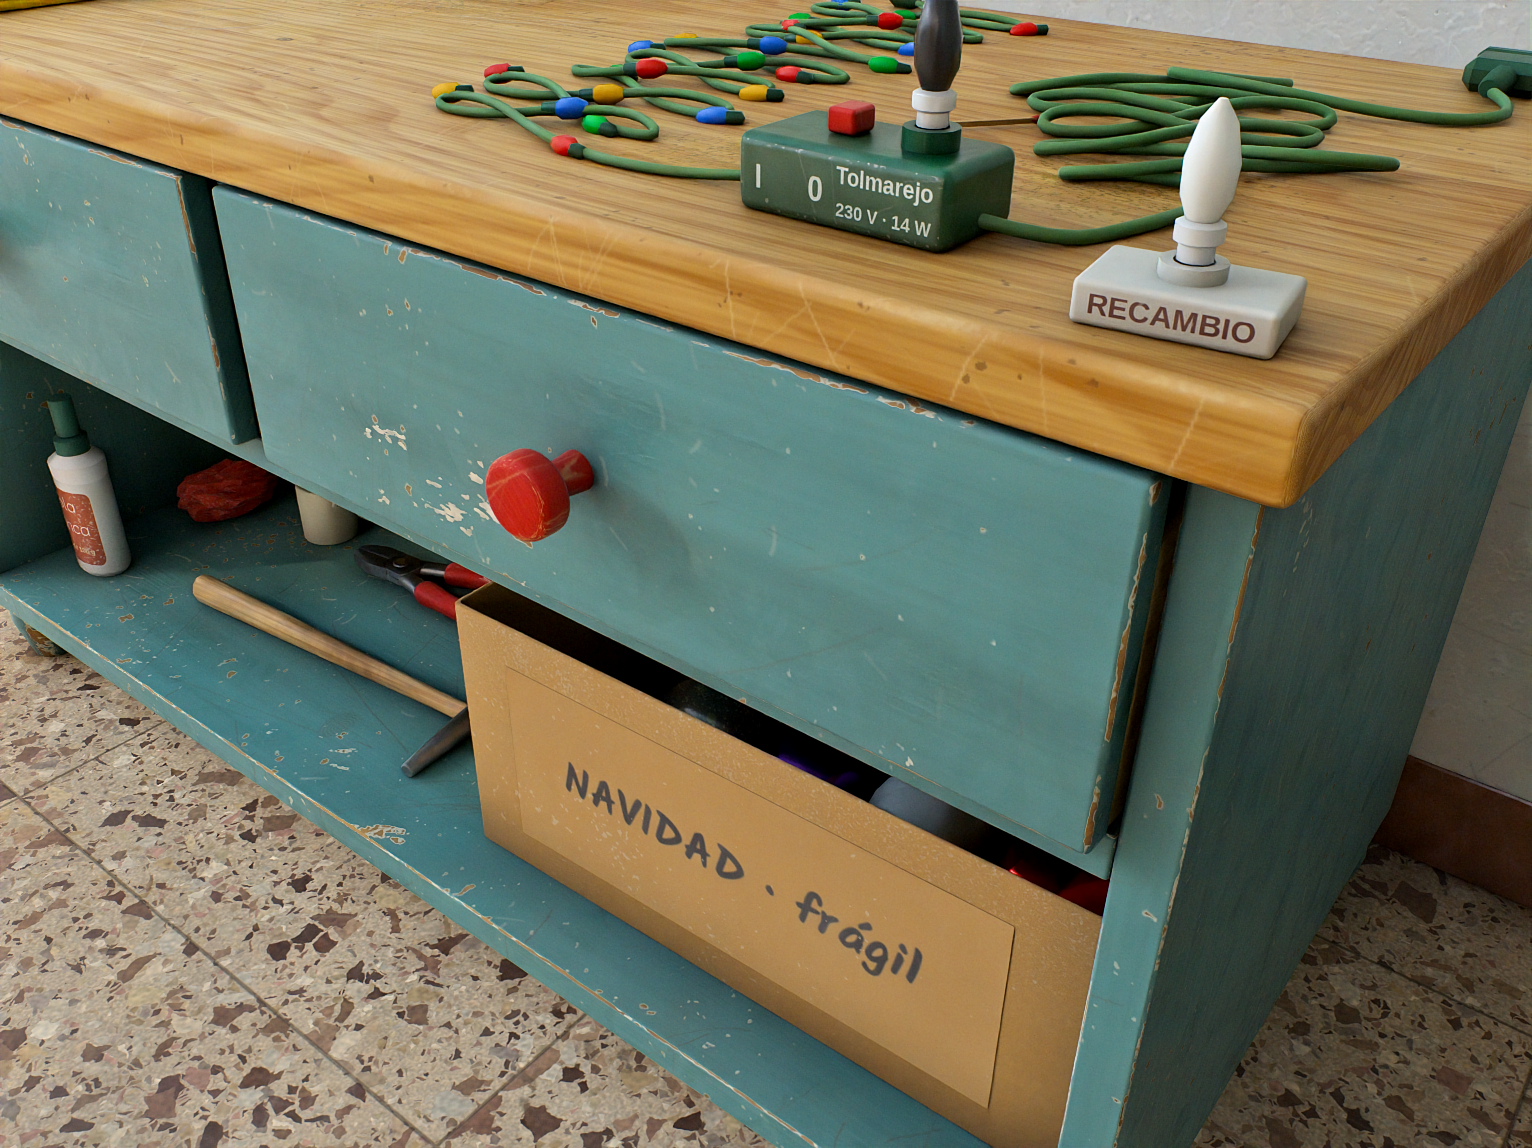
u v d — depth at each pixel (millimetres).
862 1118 582
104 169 578
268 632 885
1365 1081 683
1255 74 597
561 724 636
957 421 354
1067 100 550
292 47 632
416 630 897
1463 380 490
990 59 621
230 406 599
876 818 528
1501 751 760
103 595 931
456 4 738
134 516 1023
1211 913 447
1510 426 638
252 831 833
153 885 793
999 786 397
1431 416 463
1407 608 569
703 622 451
